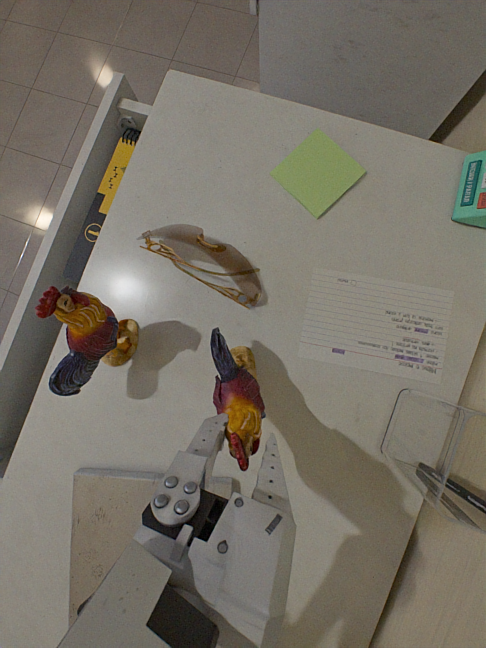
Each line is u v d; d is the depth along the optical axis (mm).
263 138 302
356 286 281
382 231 284
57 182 1168
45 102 1204
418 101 498
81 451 295
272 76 558
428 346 270
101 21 1209
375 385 273
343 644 258
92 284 308
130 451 290
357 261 284
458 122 529
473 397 261
